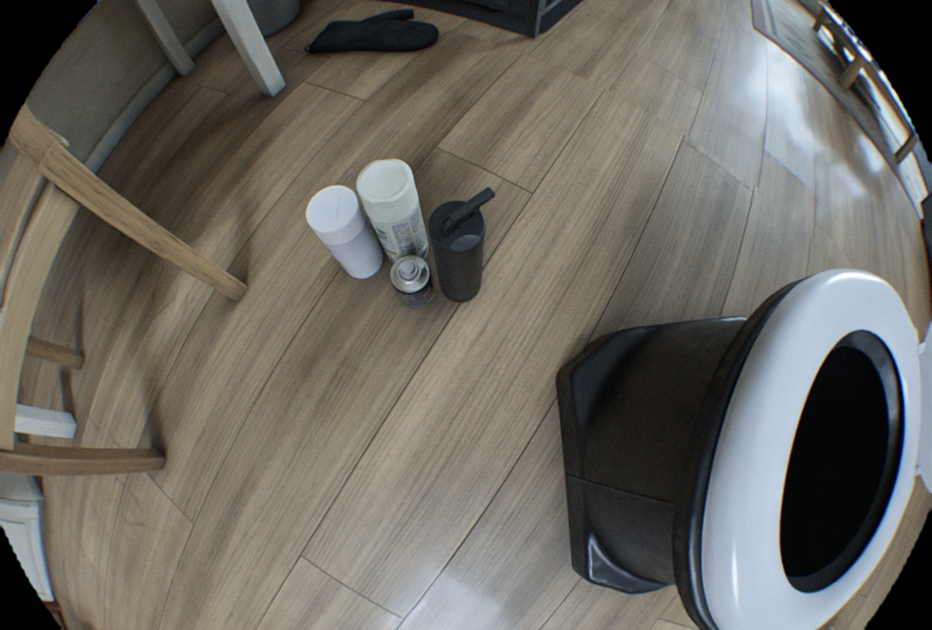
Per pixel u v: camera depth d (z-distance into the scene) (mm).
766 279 622
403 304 619
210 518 552
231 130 705
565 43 740
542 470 568
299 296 624
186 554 535
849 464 317
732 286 620
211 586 524
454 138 679
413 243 554
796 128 713
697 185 660
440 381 596
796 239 640
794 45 835
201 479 566
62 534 514
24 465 213
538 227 641
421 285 549
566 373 548
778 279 622
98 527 532
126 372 603
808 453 435
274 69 660
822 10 644
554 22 756
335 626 517
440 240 424
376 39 715
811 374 203
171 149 707
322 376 599
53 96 347
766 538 178
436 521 556
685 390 342
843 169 694
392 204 440
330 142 684
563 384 556
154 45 616
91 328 623
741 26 822
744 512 183
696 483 216
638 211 647
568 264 628
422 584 535
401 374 598
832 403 381
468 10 766
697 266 627
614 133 682
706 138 686
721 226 643
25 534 351
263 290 628
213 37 797
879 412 267
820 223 651
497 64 721
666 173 664
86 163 655
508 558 542
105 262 654
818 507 348
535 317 612
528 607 524
